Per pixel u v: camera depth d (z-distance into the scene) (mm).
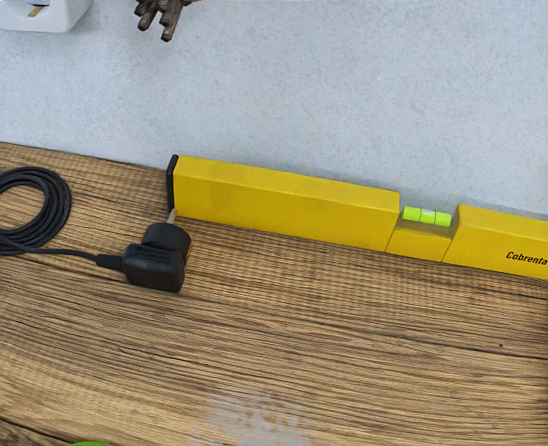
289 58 388
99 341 376
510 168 415
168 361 370
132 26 392
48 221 436
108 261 397
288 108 421
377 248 441
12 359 360
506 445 336
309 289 417
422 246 430
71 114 469
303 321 398
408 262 438
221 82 416
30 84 451
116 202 460
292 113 424
